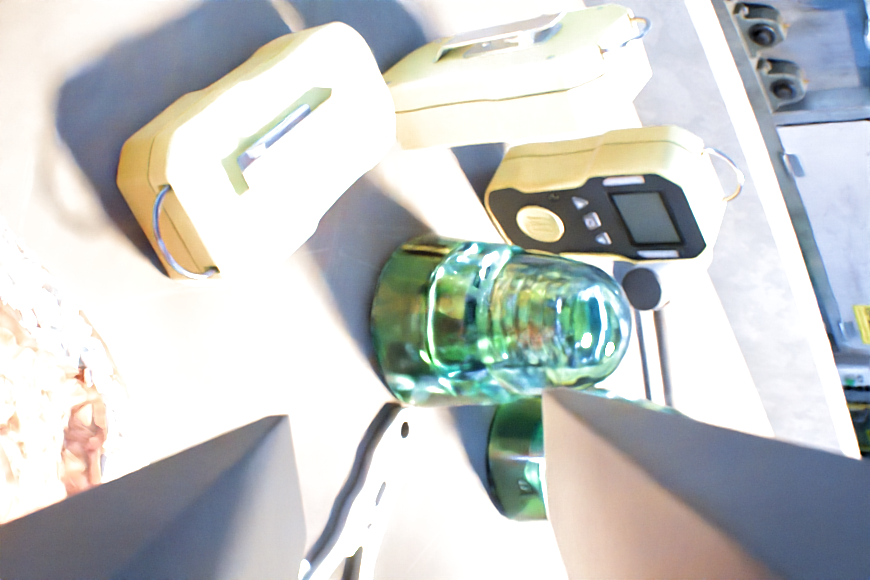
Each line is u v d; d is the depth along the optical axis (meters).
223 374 0.374
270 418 0.066
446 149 0.488
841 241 1.822
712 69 0.600
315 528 0.412
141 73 0.342
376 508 0.434
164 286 0.352
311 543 0.410
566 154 0.482
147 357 0.345
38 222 0.310
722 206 0.471
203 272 0.328
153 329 0.348
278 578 0.061
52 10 0.311
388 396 0.451
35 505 0.194
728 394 0.797
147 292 0.346
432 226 0.478
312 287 0.413
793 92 1.584
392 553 0.453
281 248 0.351
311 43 0.363
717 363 0.776
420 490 0.470
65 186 0.318
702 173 0.451
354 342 0.433
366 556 0.428
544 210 0.493
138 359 0.342
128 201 0.334
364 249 0.439
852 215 1.750
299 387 0.406
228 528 0.052
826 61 1.558
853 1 1.433
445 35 0.488
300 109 0.356
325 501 0.418
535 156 0.495
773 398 0.851
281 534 0.063
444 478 0.485
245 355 0.383
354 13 0.434
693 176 0.441
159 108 0.349
